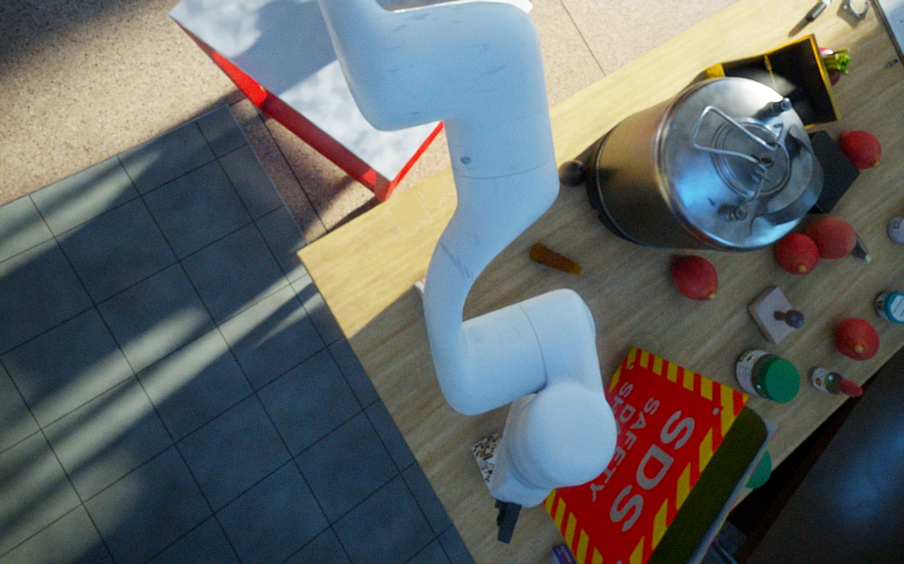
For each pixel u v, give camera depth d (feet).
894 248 3.717
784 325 3.319
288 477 5.003
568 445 1.469
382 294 2.837
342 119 3.135
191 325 4.999
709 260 3.347
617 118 3.342
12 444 4.569
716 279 3.096
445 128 1.482
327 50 3.175
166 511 4.744
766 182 2.317
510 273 3.024
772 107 2.390
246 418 4.993
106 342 4.822
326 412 5.164
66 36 5.133
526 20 1.426
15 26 5.047
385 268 2.861
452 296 1.453
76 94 5.077
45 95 5.016
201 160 5.237
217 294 5.091
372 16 1.291
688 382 2.514
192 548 4.750
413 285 2.884
